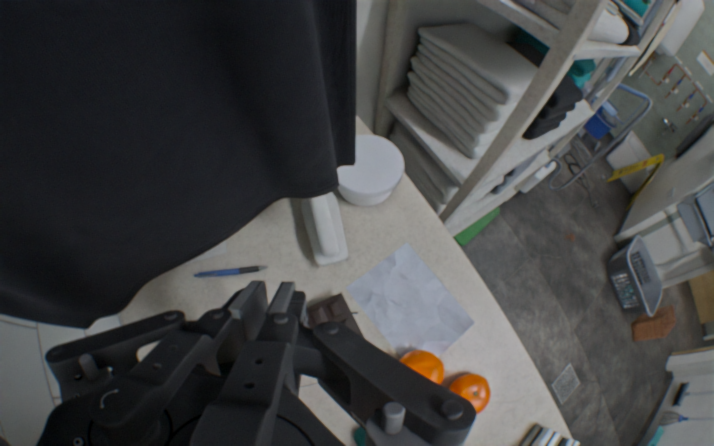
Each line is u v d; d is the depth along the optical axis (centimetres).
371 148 40.8
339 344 7.1
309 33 11.0
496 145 37.5
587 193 156.3
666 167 120.5
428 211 44.1
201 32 8.7
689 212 68.4
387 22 43.3
